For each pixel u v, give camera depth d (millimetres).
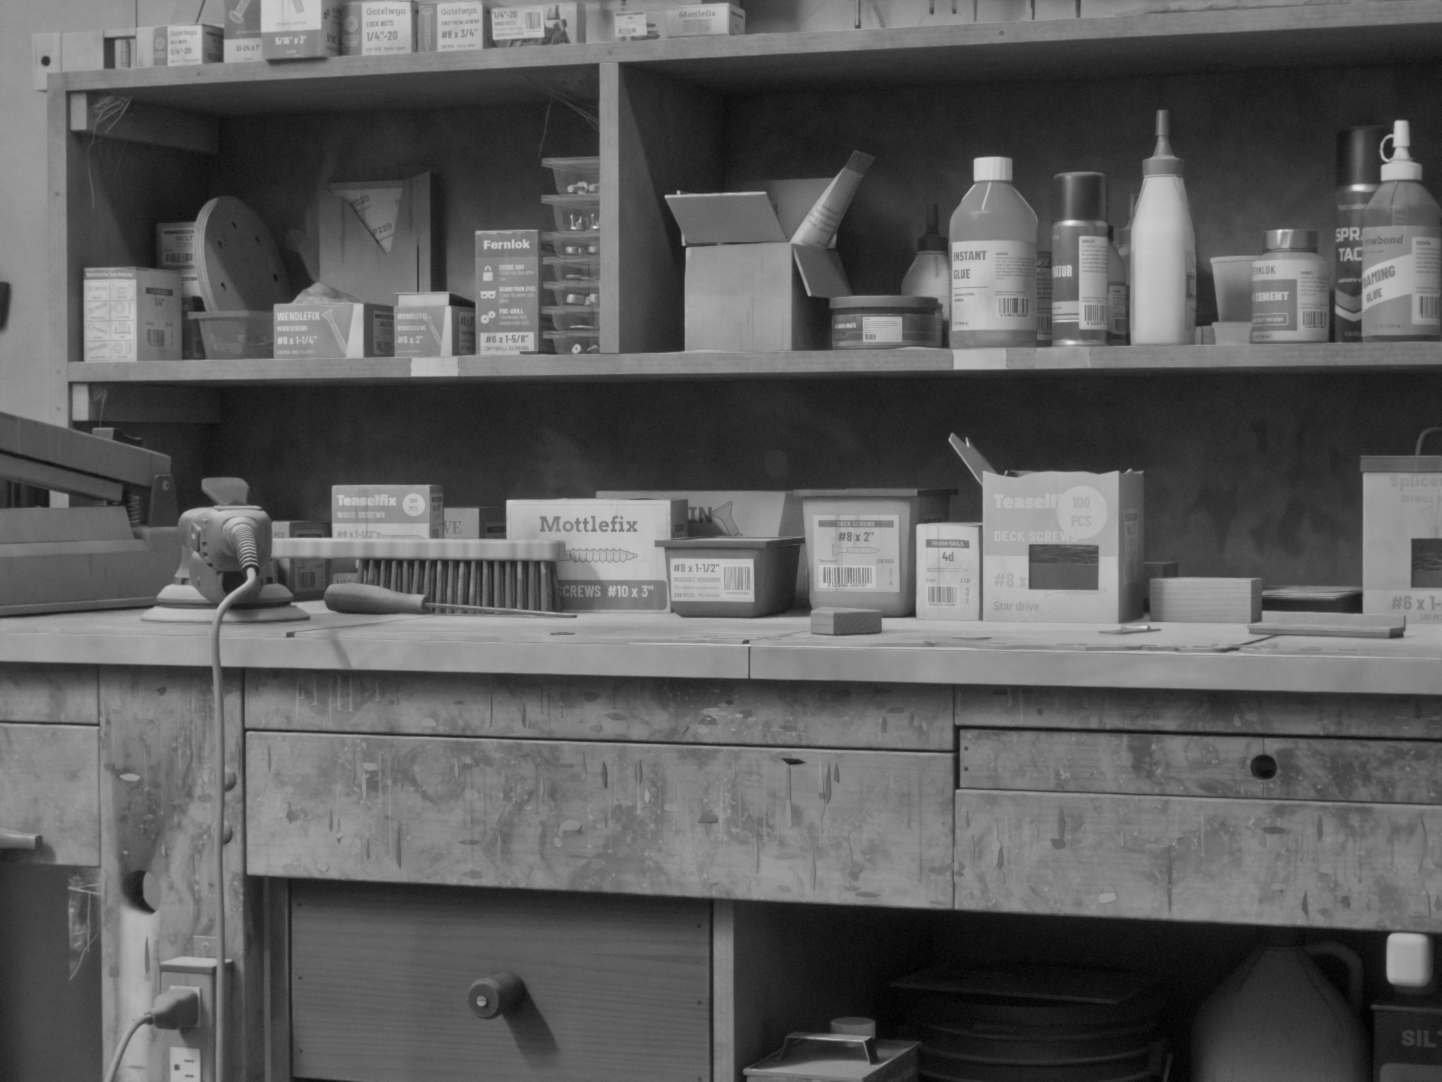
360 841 2601
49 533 2903
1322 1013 2796
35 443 2886
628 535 2890
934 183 3043
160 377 3026
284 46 2957
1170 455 2970
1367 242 2642
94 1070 3411
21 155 3410
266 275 3235
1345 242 2789
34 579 2862
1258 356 2658
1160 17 2679
